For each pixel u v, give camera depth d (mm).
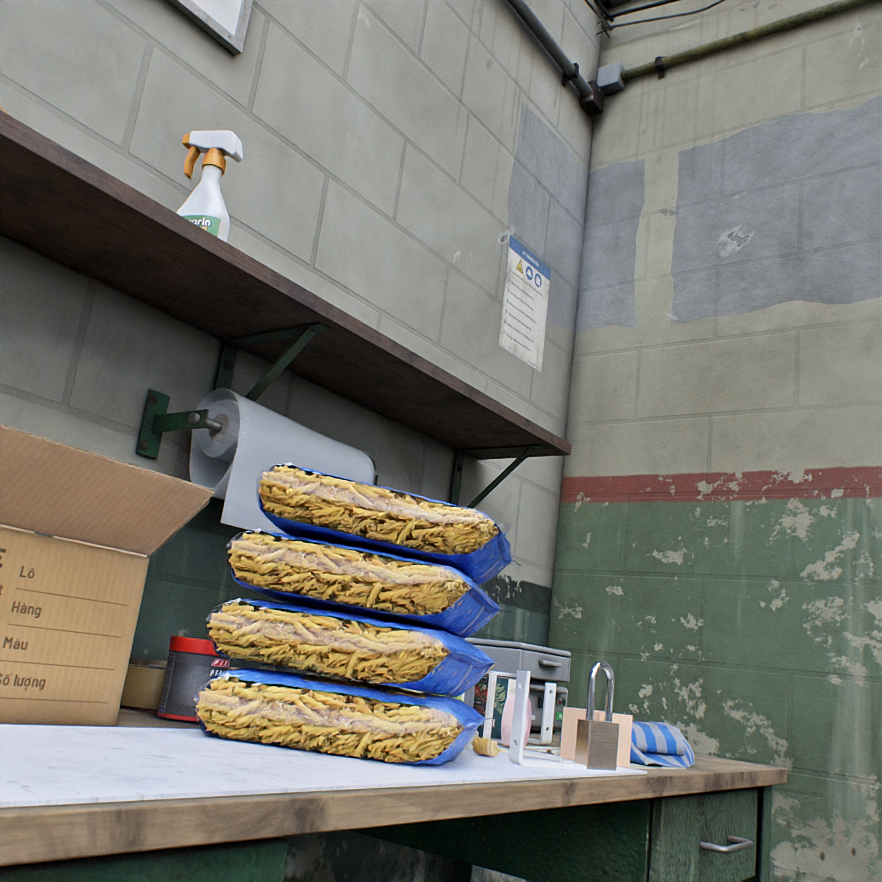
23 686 795
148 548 905
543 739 1352
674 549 2100
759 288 2154
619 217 2457
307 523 931
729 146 2312
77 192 999
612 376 2331
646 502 2176
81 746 678
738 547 2012
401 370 1467
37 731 737
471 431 1783
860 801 1736
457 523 879
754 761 1869
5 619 784
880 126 2086
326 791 628
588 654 2156
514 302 2183
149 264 1169
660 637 2062
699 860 1231
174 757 681
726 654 1963
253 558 905
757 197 2224
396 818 670
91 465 781
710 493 2086
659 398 2232
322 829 606
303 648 859
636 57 2577
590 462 2299
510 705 1172
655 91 2503
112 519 847
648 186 2428
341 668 855
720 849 1217
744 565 1993
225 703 841
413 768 804
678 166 2388
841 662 1823
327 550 900
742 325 2154
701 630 2010
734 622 1972
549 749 1183
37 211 1057
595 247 2477
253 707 831
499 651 1638
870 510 1870
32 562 808
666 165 2412
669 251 2332
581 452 2323
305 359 1471
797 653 1877
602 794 951
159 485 841
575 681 2157
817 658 1852
